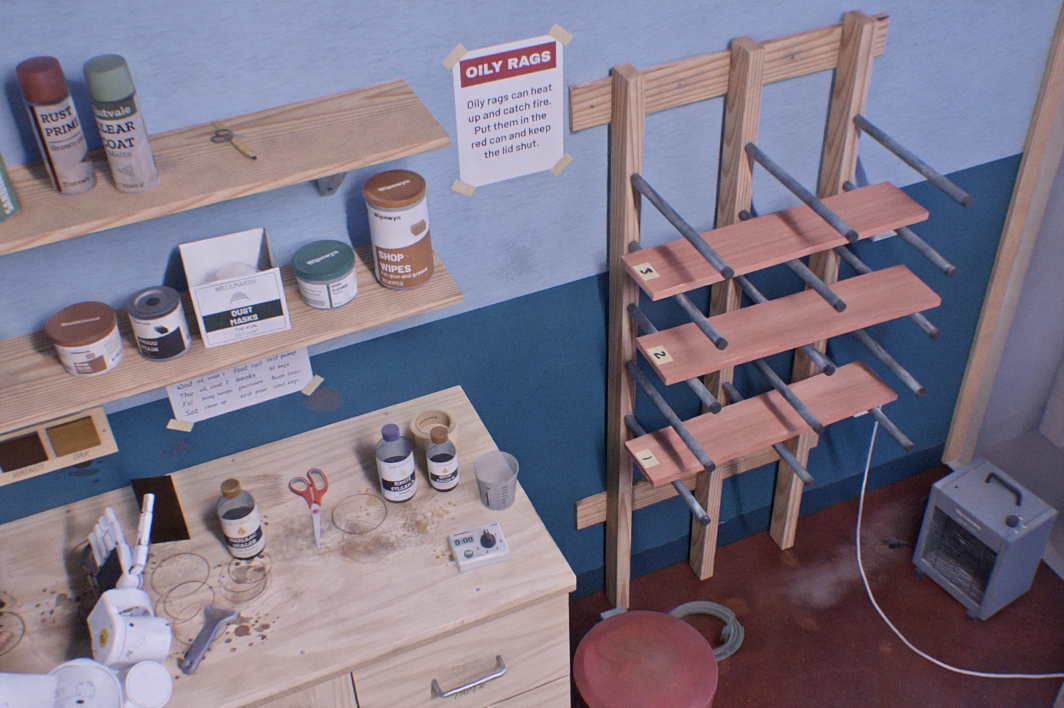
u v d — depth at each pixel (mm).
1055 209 3125
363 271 2245
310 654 2107
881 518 3486
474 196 2354
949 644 3149
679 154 2501
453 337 2550
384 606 2182
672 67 2335
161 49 1932
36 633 2159
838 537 3436
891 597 3270
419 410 2578
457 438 2509
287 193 2182
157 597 2213
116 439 2354
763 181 2644
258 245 2148
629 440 2694
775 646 3160
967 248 3074
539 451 2876
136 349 2089
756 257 2382
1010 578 3110
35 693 1528
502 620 2226
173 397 2348
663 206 2275
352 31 2046
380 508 2365
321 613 2174
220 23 1946
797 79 2509
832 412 2744
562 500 3020
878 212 2490
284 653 2110
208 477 2443
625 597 3231
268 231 2213
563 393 2789
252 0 1945
